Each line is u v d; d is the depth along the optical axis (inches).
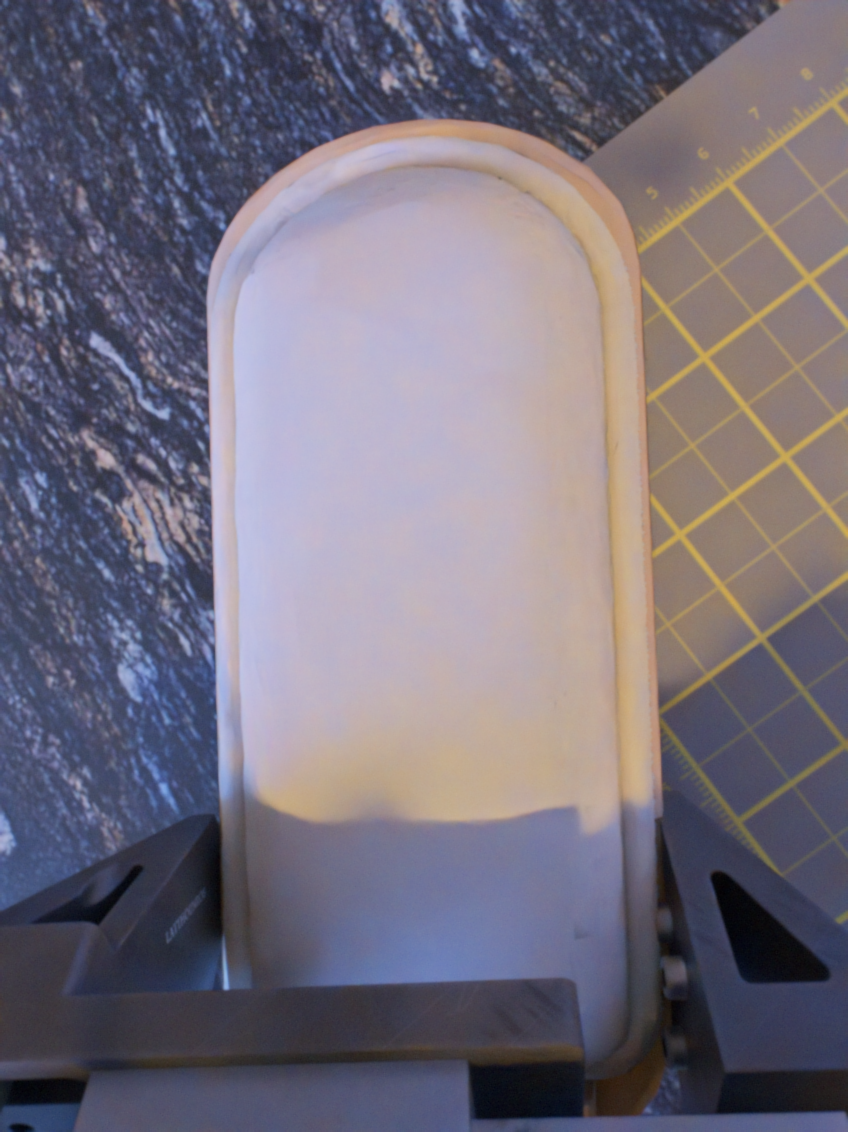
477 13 7.36
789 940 4.84
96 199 7.61
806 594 6.72
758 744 6.70
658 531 6.86
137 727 7.32
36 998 3.84
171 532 7.38
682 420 6.89
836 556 6.71
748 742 6.70
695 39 7.16
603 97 7.21
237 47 7.55
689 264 6.95
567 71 7.25
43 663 7.43
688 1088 5.20
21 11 7.77
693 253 6.95
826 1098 4.39
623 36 7.22
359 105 7.42
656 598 6.83
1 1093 3.78
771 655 6.72
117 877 5.21
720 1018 4.45
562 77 7.25
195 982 5.35
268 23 7.54
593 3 7.26
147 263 7.53
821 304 6.83
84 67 7.69
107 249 7.57
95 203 7.61
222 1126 3.44
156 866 5.19
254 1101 3.51
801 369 6.82
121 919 4.61
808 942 4.74
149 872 5.12
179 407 7.43
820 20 6.95
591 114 7.21
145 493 7.42
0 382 7.61
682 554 6.83
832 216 6.86
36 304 7.61
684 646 6.79
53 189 7.65
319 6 7.50
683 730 6.76
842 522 6.72
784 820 6.65
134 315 7.52
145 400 7.46
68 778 7.35
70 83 7.69
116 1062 3.62
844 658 6.67
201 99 7.56
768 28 6.99
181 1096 3.55
